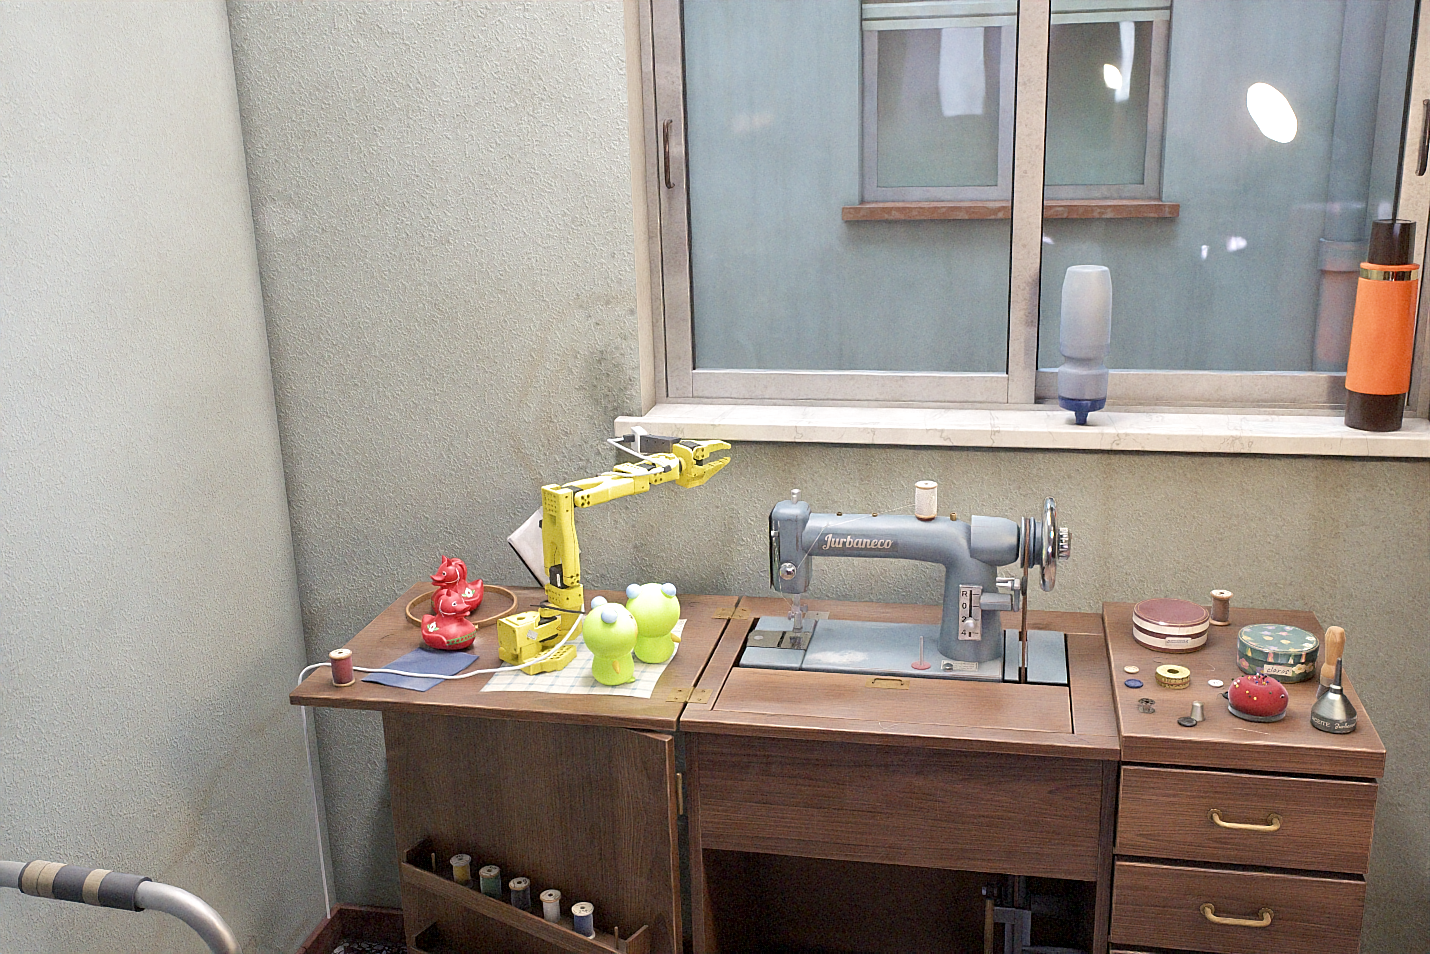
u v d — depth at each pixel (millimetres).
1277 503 2111
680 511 2313
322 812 2624
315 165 2271
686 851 2499
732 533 2306
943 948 2374
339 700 1952
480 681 1985
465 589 2222
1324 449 2045
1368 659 2150
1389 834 2223
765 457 2256
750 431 2217
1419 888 2238
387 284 2304
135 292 2018
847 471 2235
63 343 1868
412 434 2373
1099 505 2167
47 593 1852
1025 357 2222
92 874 1352
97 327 1936
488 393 2323
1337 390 2176
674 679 1971
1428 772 2181
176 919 2167
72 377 1888
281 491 2440
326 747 2593
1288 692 1826
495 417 2333
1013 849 1830
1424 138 2026
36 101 1803
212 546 2234
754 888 2359
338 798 2621
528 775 2020
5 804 1786
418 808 2190
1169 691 1839
